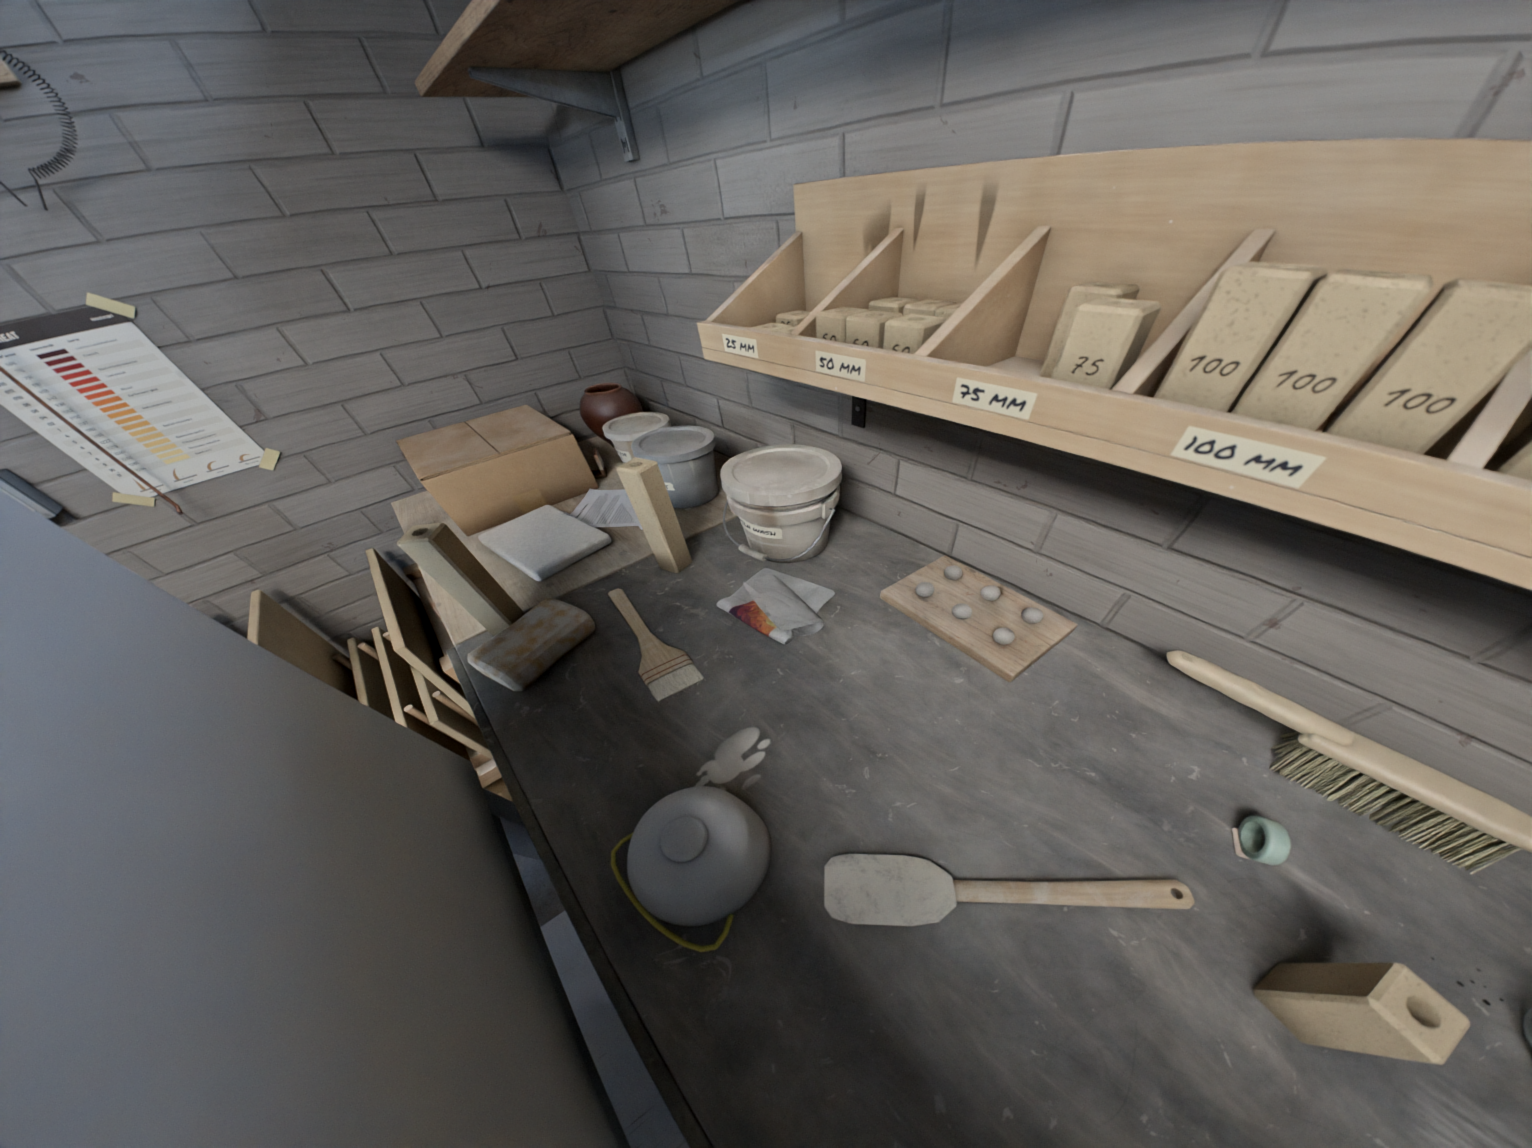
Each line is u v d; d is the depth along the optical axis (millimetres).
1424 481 181
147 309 593
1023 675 494
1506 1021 250
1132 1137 237
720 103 487
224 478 751
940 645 535
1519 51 166
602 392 935
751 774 428
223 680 252
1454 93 188
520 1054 259
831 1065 273
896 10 327
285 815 231
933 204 389
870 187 418
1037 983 297
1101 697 466
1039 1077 261
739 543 722
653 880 319
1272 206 252
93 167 492
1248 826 348
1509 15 162
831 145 431
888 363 350
